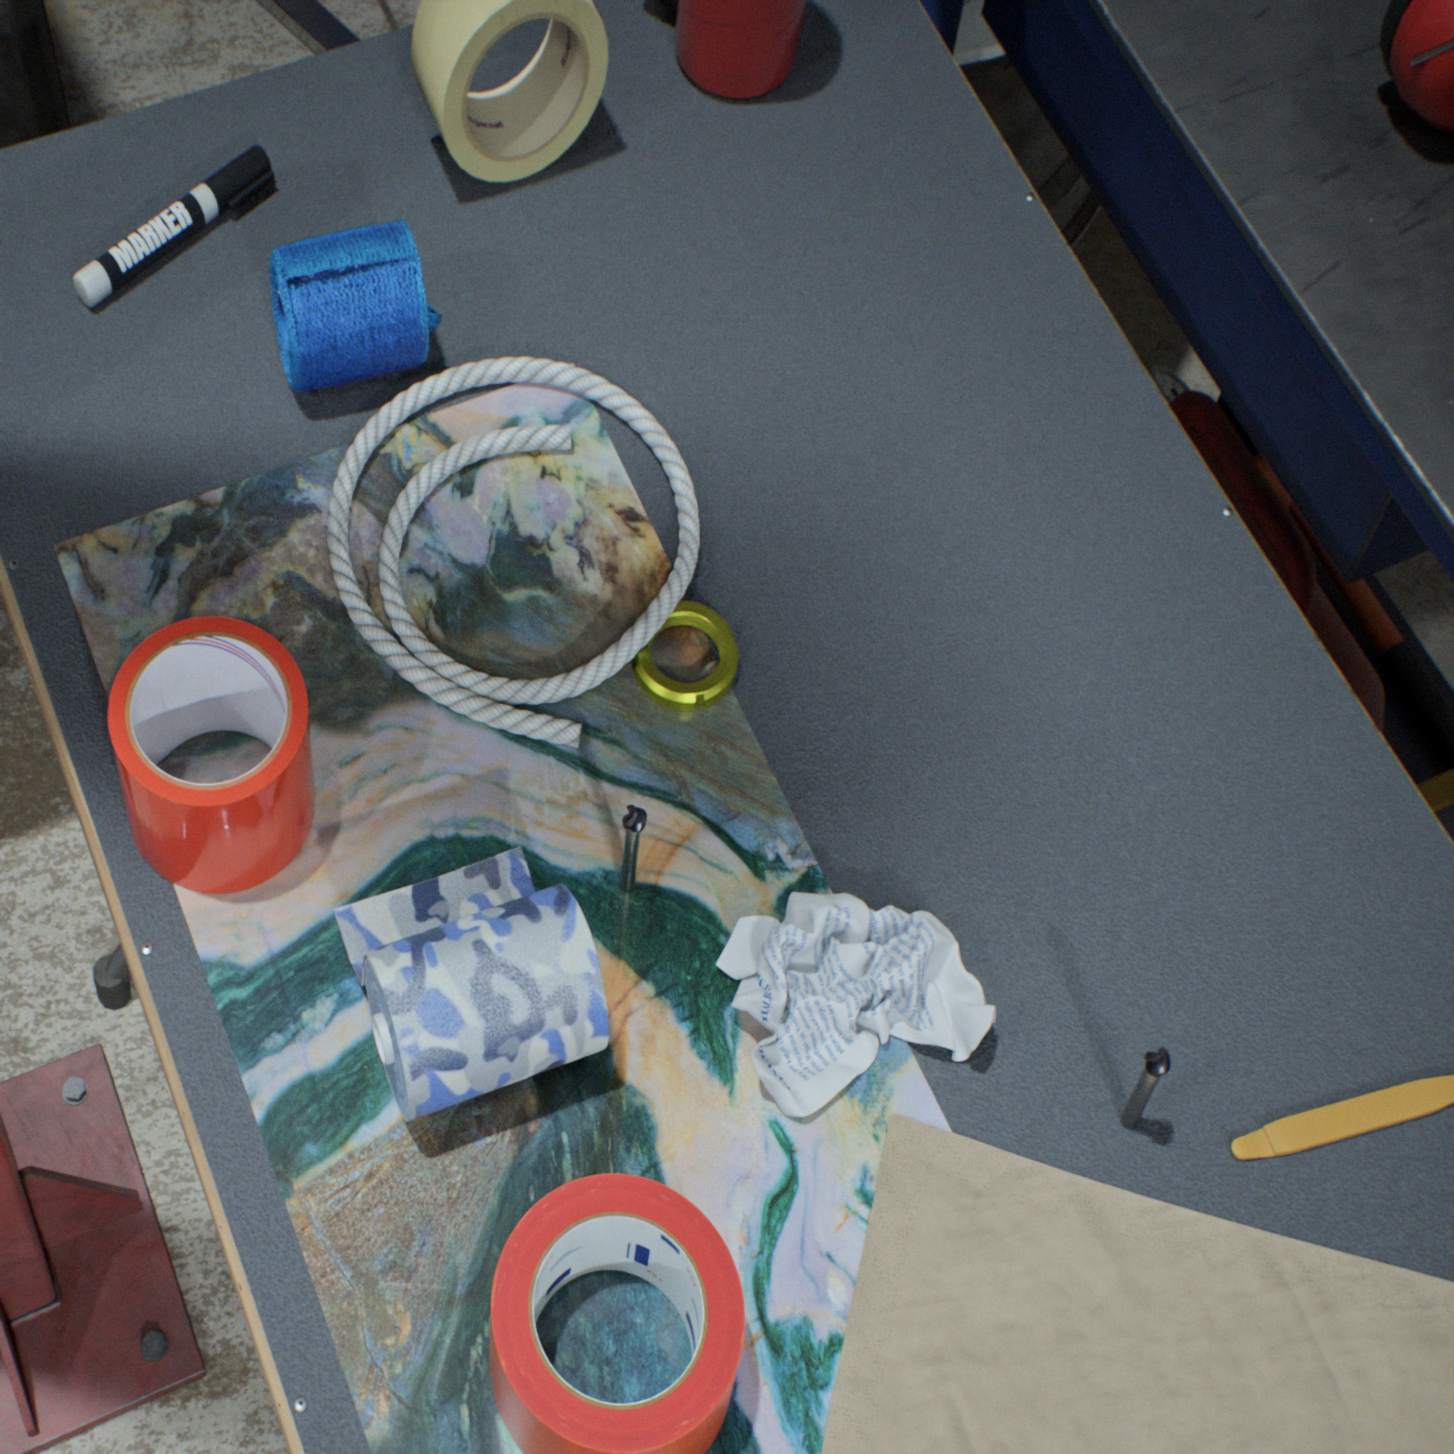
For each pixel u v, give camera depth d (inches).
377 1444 38.16
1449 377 45.52
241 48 100.98
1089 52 57.01
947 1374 38.99
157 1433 72.43
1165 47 49.54
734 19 51.19
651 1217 38.08
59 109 62.74
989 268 50.85
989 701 45.56
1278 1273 40.07
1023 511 47.78
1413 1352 39.50
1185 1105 41.57
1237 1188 40.84
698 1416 36.52
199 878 42.57
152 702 42.83
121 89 99.58
